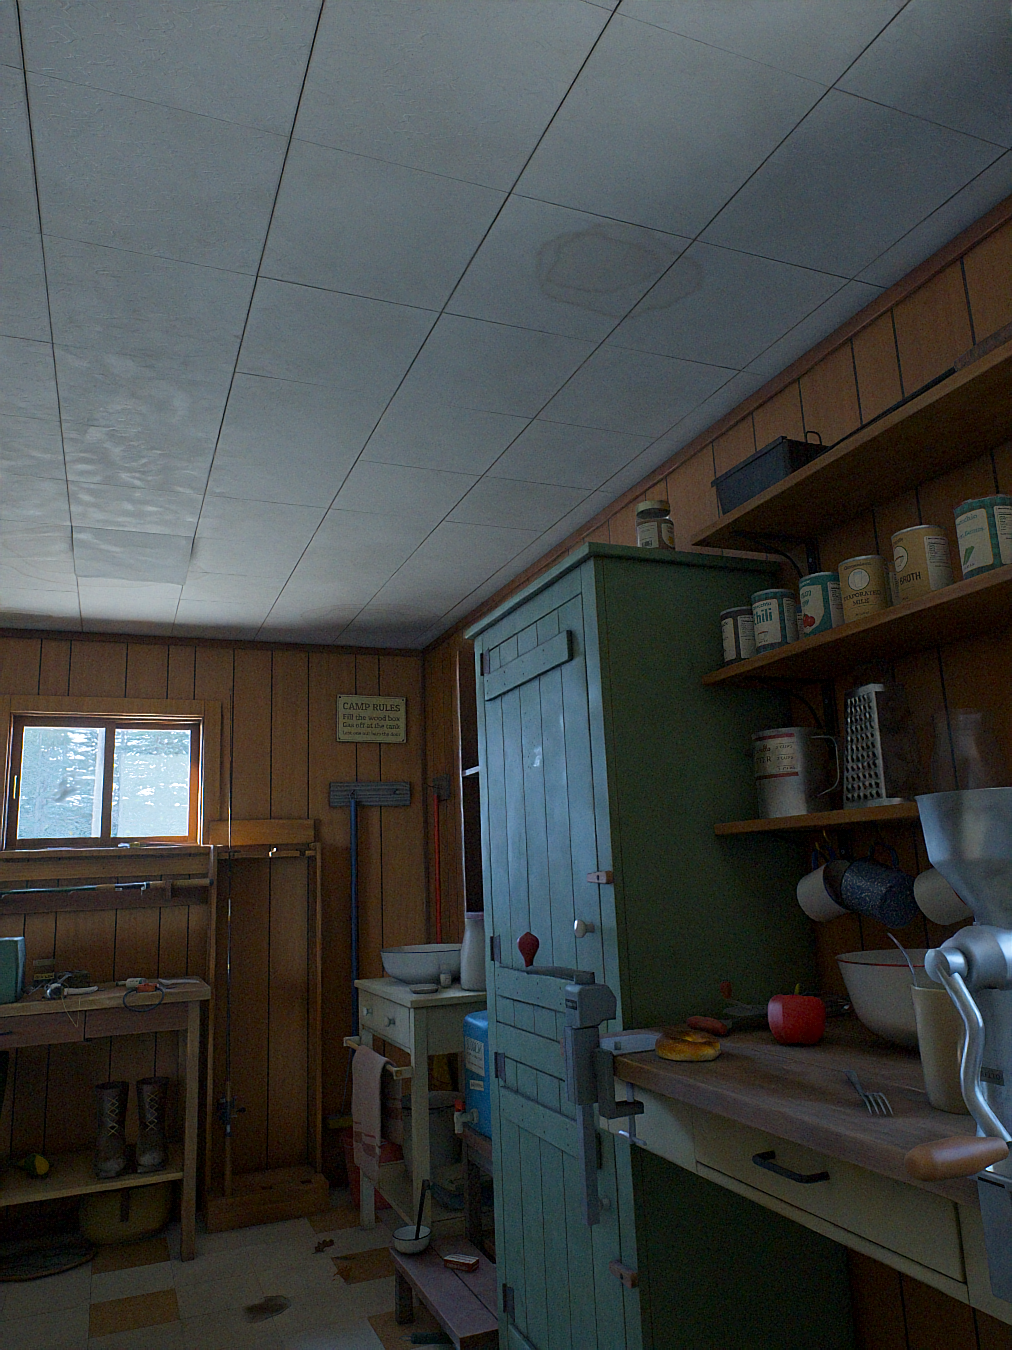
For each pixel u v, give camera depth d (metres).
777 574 1.961
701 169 1.384
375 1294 2.685
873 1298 1.642
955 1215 0.911
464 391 1.989
